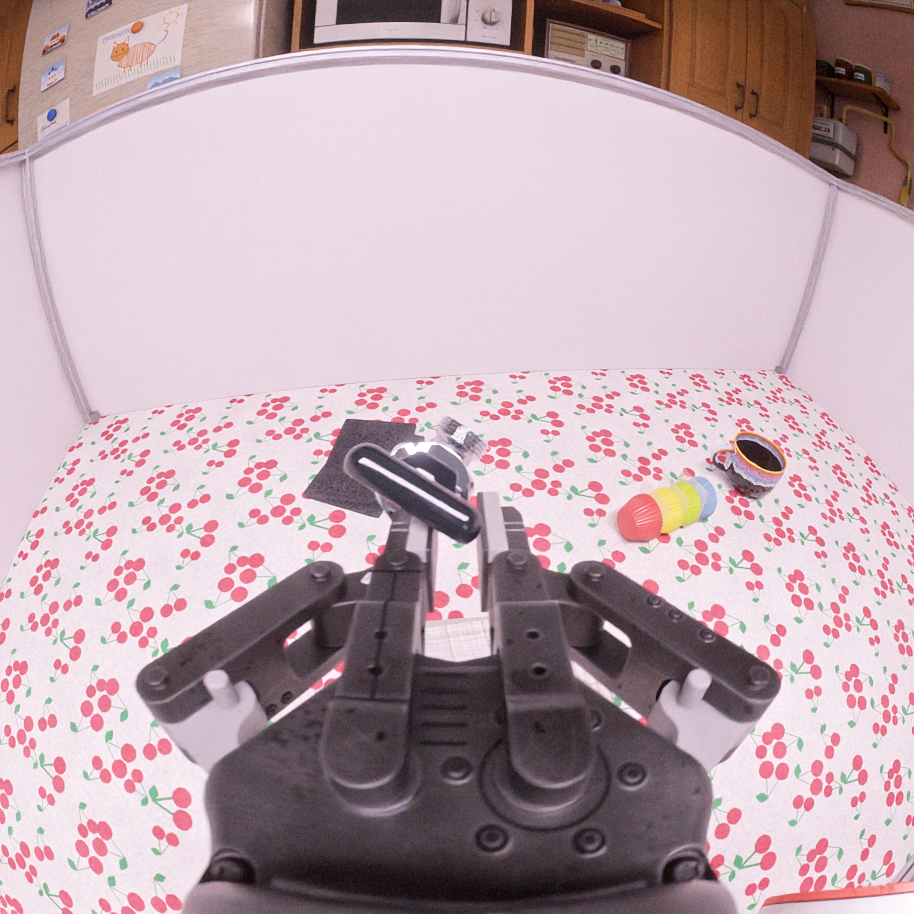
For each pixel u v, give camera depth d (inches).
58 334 21.56
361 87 18.61
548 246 27.76
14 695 9.92
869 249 23.94
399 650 2.82
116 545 18.54
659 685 3.06
